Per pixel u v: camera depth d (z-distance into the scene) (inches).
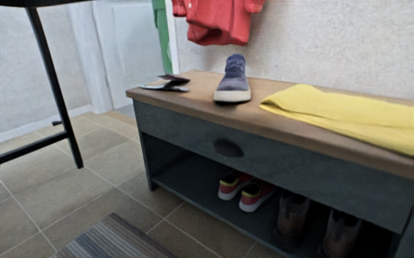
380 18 26.63
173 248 33.58
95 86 76.04
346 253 25.15
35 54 66.38
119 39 76.12
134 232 35.72
